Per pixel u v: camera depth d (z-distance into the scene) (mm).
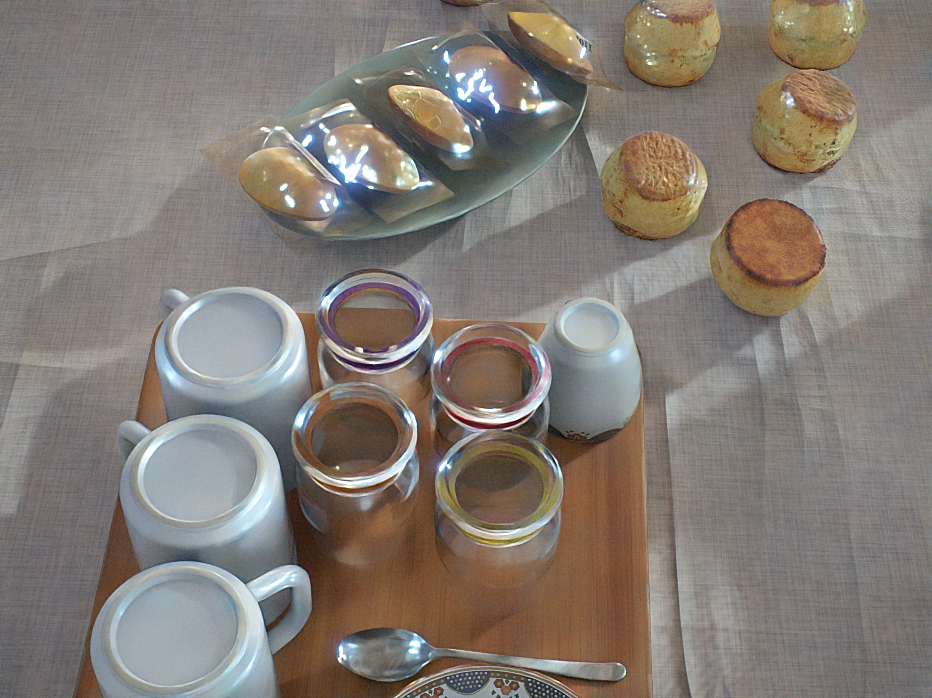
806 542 807
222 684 635
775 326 898
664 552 803
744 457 840
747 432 851
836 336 894
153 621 653
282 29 1061
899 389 870
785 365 880
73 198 959
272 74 1032
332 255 931
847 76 1034
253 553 701
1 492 823
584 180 972
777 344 890
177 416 754
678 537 809
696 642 770
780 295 869
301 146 929
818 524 814
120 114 1006
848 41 1020
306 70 1035
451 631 750
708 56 1011
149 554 696
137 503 687
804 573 795
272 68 1036
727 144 993
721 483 830
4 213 950
